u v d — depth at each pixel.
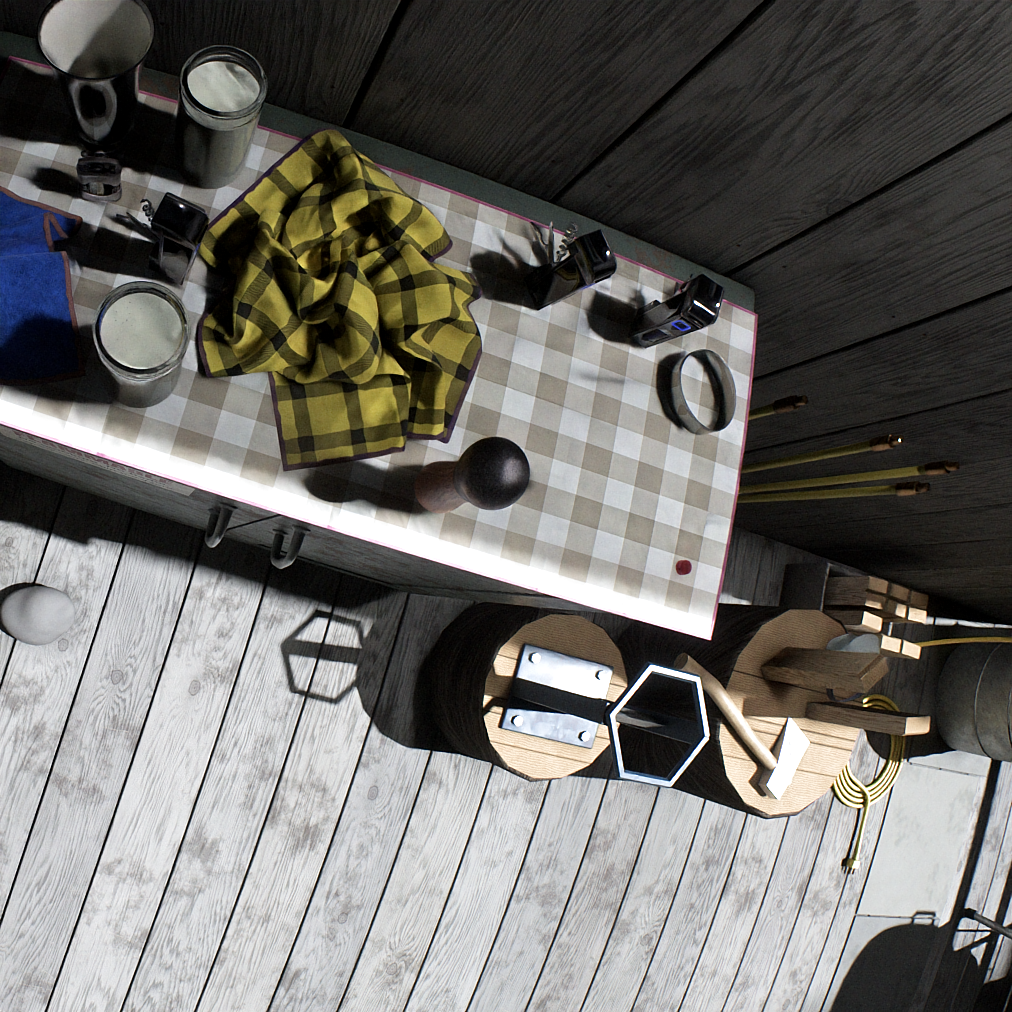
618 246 0.710
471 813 1.448
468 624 1.469
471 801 1.453
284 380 0.675
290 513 0.654
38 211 0.697
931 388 0.719
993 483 0.856
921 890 1.367
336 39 0.615
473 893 1.412
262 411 0.671
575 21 0.496
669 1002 1.344
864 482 1.056
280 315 0.655
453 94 0.627
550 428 0.672
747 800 1.113
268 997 1.366
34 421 0.666
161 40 0.693
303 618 1.527
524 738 1.254
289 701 1.494
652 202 0.655
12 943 1.384
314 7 0.587
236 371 0.662
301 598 1.535
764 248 0.642
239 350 0.675
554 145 0.638
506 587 0.893
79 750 1.469
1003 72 0.341
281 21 0.616
